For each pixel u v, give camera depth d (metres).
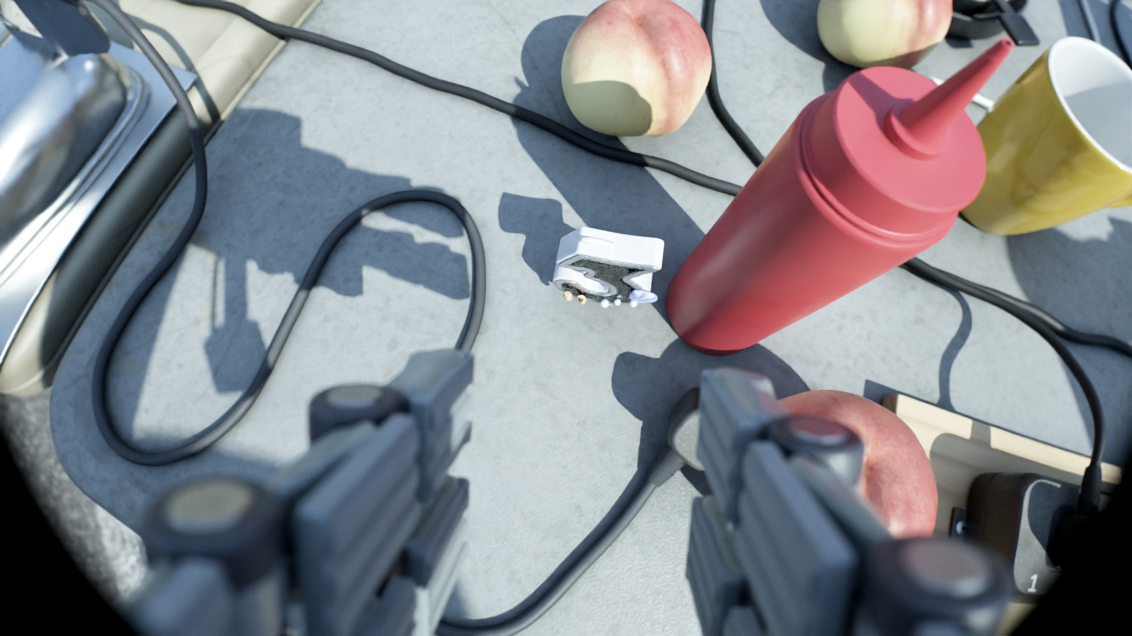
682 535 0.236
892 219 0.131
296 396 0.250
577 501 0.240
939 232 0.139
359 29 0.354
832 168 0.136
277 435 0.241
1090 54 0.262
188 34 0.343
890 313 0.292
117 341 0.252
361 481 0.063
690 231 0.306
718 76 0.359
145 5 0.353
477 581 0.222
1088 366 0.285
